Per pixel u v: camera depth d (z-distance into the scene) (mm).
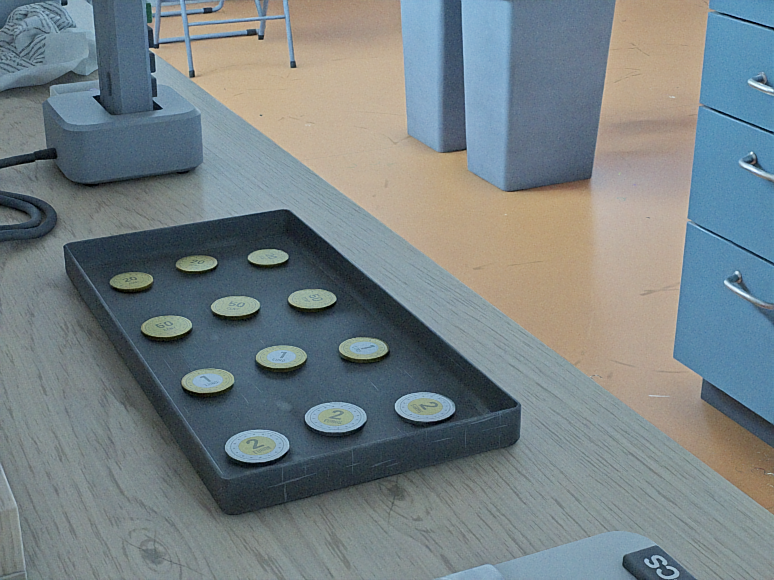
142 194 817
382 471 510
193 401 565
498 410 549
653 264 3056
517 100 3406
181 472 517
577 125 3524
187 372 589
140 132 824
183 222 772
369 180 3603
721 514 491
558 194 3502
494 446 531
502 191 3523
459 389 574
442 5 3630
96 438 541
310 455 524
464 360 570
